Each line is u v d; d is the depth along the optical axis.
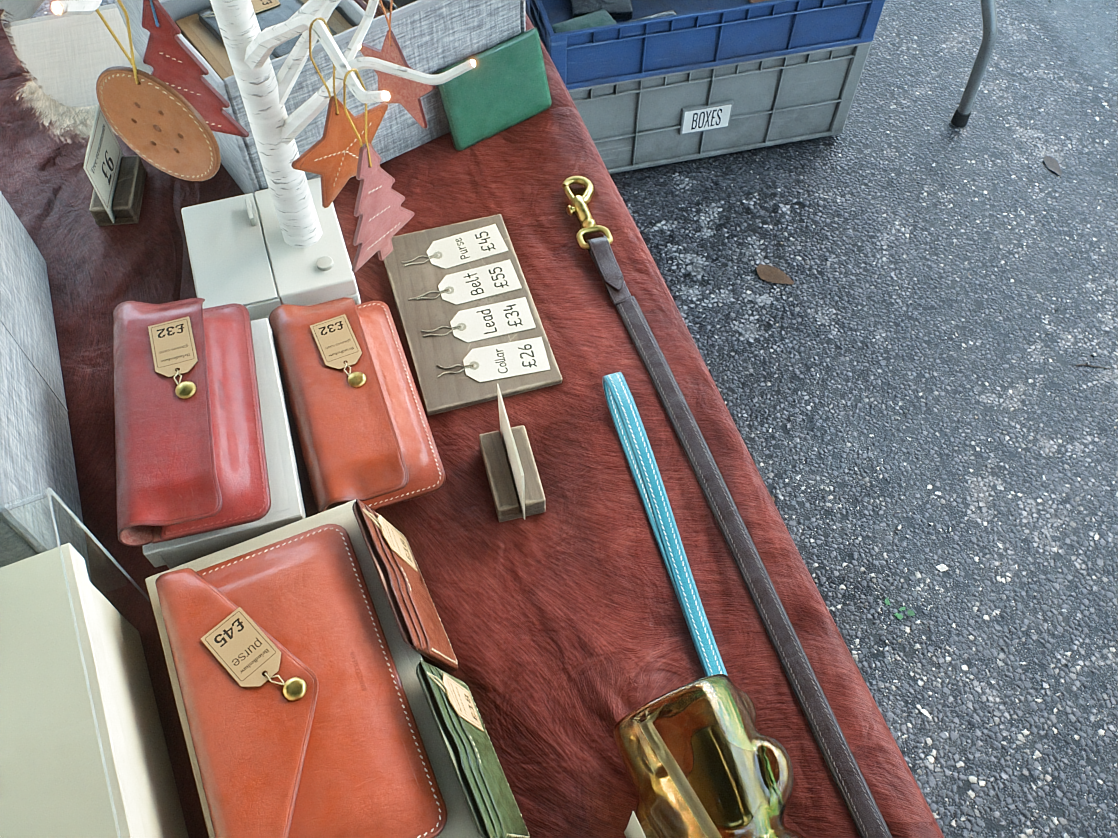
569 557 0.630
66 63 0.886
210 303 0.697
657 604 0.614
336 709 0.511
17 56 0.890
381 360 0.681
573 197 0.789
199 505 0.564
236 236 0.732
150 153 0.478
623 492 0.656
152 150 0.475
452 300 0.734
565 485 0.659
